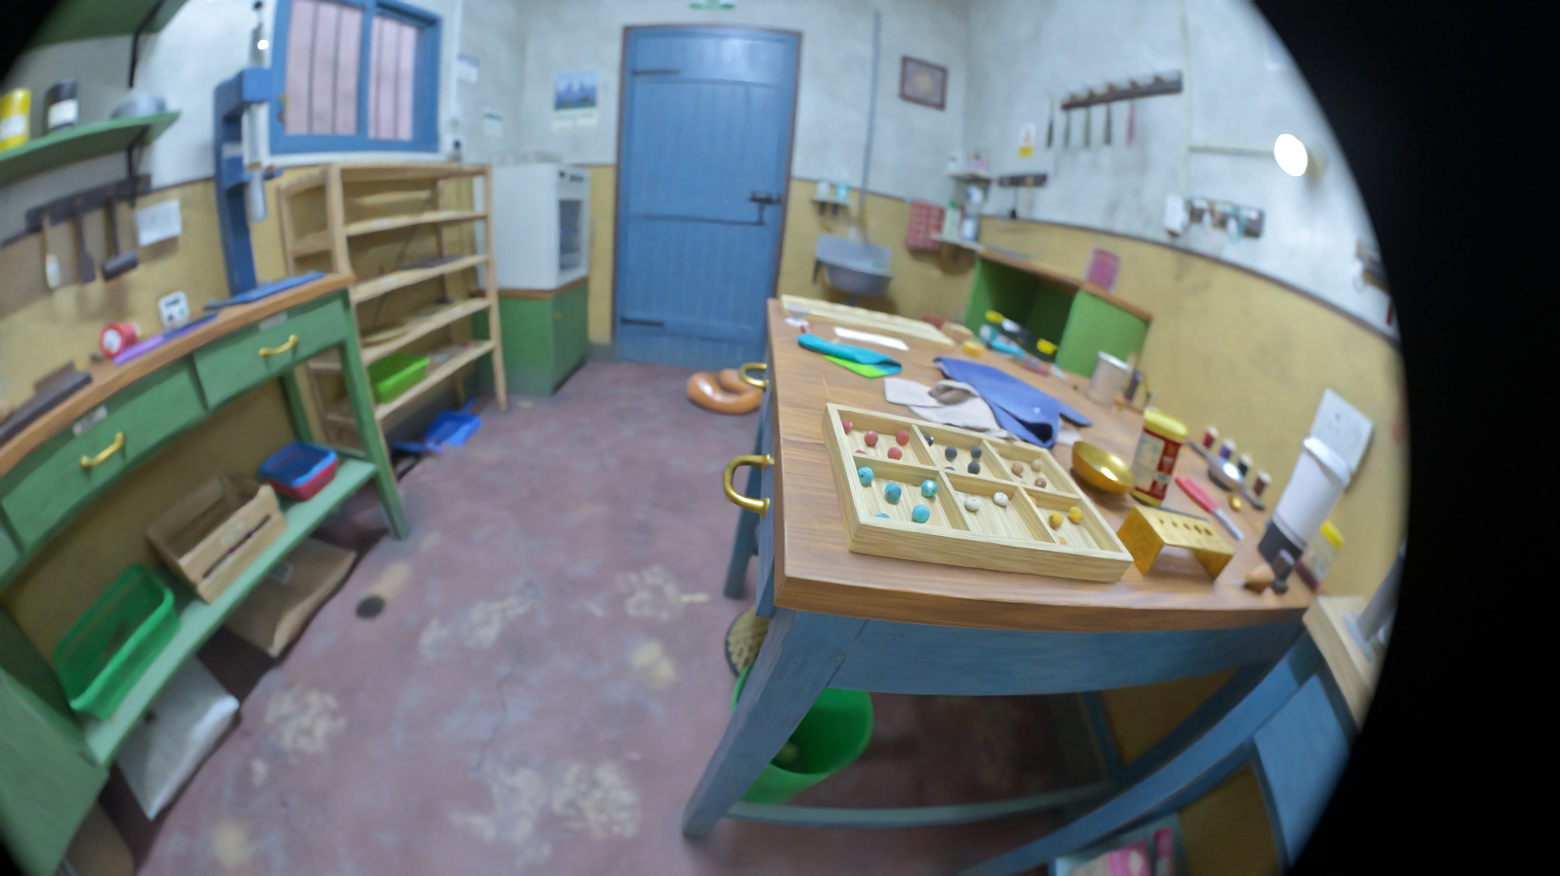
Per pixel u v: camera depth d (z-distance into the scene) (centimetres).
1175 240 47.5
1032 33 75.3
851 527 23.3
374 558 121.6
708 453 186.3
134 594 53.9
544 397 225.7
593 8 159.5
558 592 118.8
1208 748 15.5
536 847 61.5
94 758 22.5
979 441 32.6
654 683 96.6
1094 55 50.9
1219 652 19.3
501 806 67.8
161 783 38.4
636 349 270.5
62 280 30.3
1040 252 109.7
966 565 21.9
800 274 223.3
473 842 60.2
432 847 57.3
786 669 29.3
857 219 198.7
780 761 78.3
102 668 38.2
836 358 52.5
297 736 68.9
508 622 108.4
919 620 21.6
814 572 21.8
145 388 41.9
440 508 145.4
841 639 26.5
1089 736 61.0
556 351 217.3
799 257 218.5
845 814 53.5
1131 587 19.0
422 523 137.9
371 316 143.9
